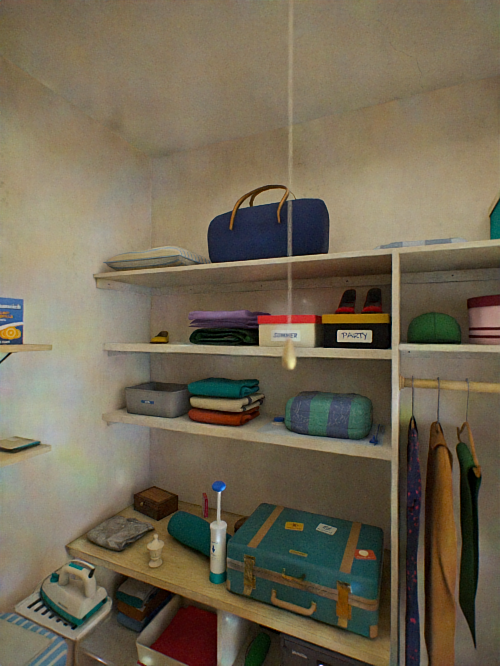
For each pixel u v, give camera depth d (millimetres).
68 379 1497
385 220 1484
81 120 1553
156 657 1362
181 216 1897
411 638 981
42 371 1390
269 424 1460
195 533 1429
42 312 1389
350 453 1203
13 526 1289
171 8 1063
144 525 1573
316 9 1064
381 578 1205
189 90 1422
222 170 1799
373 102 1489
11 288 1280
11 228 1279
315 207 1281
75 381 1529
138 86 1401
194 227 1864
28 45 1203
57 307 1449
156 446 1952
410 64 1278
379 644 1018
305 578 1109
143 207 1920
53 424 1434
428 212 1420
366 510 1506
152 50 1222
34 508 1361
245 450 1736
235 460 1757
